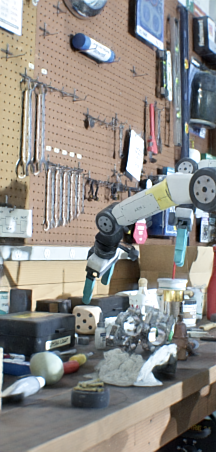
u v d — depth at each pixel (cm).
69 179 227.8
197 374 140.1
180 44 319.8
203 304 265.0
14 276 203.5
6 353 158.4
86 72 242.1
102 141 253.6
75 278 236.4
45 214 218.7
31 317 164.0
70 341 172.0
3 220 195.1
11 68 200.8
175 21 311.1
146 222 278.5
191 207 191.6
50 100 220.7
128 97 273.5
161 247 259.6
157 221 286.1
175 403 134.7
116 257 191.2
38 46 213.8
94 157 248.0
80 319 199.5
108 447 108.3
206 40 337.6
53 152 222.7
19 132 205.1
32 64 210.9
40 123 215.5
